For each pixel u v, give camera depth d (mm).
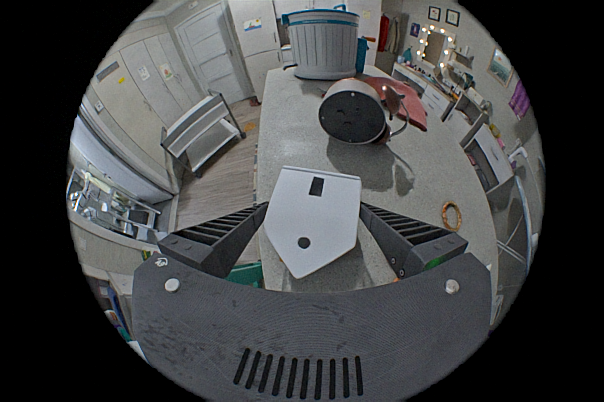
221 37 957
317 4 619
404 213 179
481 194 161
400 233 61
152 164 889
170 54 647
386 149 237
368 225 96
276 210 117
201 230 67
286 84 400
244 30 789
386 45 1291
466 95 512
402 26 790
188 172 1459
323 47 278
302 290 146
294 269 94
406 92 325
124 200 964
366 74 442
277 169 232
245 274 238
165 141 795
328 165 228
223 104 1083
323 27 212
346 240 101
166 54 572
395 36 1019
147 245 633
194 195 1283
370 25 803
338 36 239
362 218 111
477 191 167
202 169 1447
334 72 364
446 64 585
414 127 268
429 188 192
